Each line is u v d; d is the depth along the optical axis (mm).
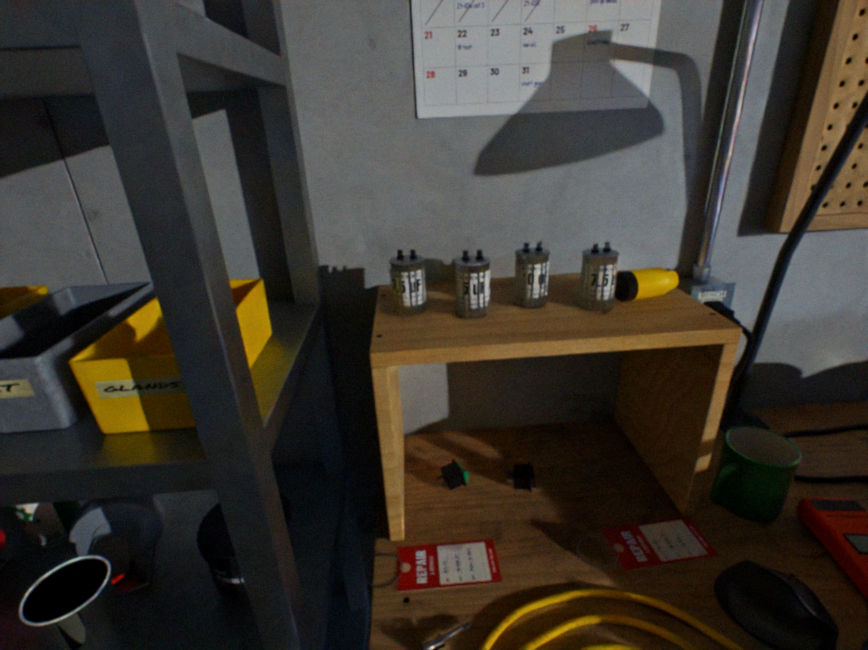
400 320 552
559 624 476
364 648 843
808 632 436
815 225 652
